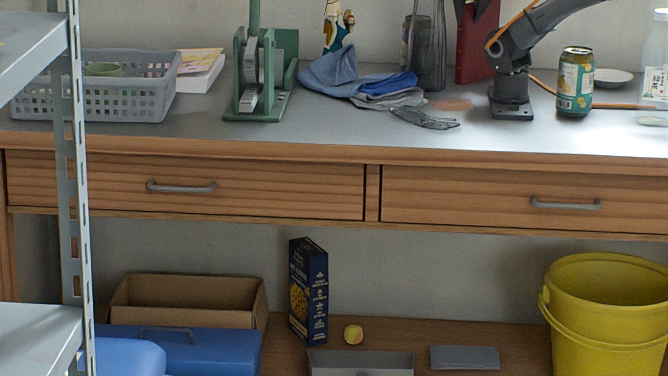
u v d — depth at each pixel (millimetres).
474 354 2768
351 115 2422
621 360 2536
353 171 2316
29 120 2358
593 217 2312
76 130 1493
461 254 2922
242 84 2412
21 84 1295
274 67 2534
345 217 2347
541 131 2353
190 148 2287
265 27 2779
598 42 2737
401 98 2491
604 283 2735
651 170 2239
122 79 2315
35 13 1470
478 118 2420
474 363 2728
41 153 2349
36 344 1502
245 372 2531
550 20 2368
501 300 2952
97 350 2074
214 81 2620
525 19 2400
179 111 2426
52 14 1467
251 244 2951
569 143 2291
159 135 2291
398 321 2936
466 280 2942
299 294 2810
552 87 2625
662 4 2701
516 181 2300
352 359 2759
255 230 2939
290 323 2880
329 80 2598
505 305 2956
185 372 2536
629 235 2324
